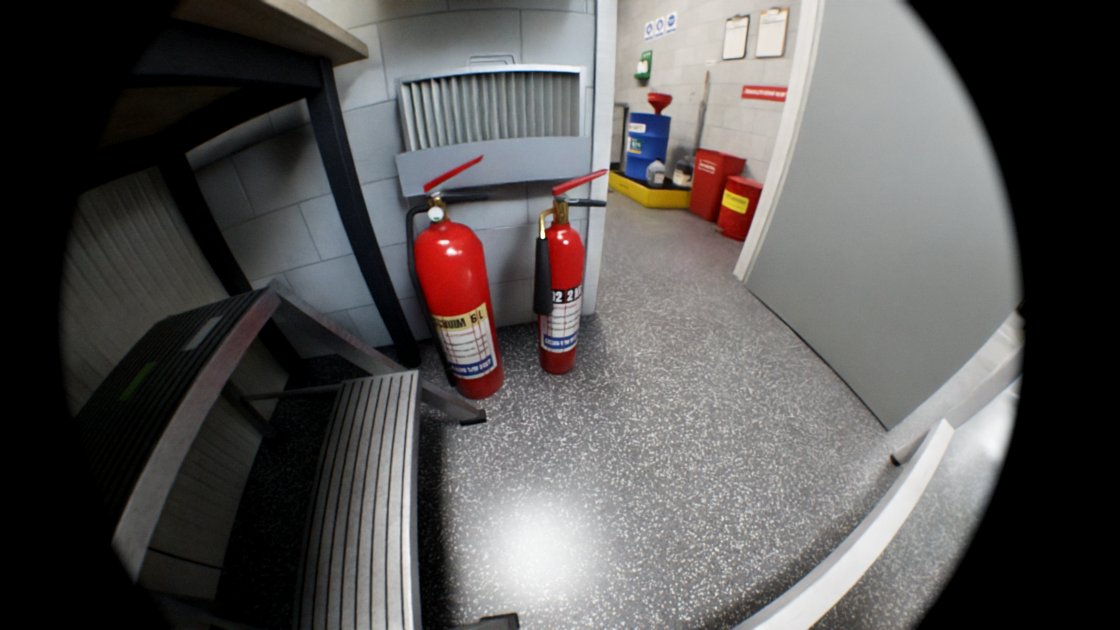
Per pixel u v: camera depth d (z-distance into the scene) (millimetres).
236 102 271
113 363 189
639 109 2593
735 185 1408
